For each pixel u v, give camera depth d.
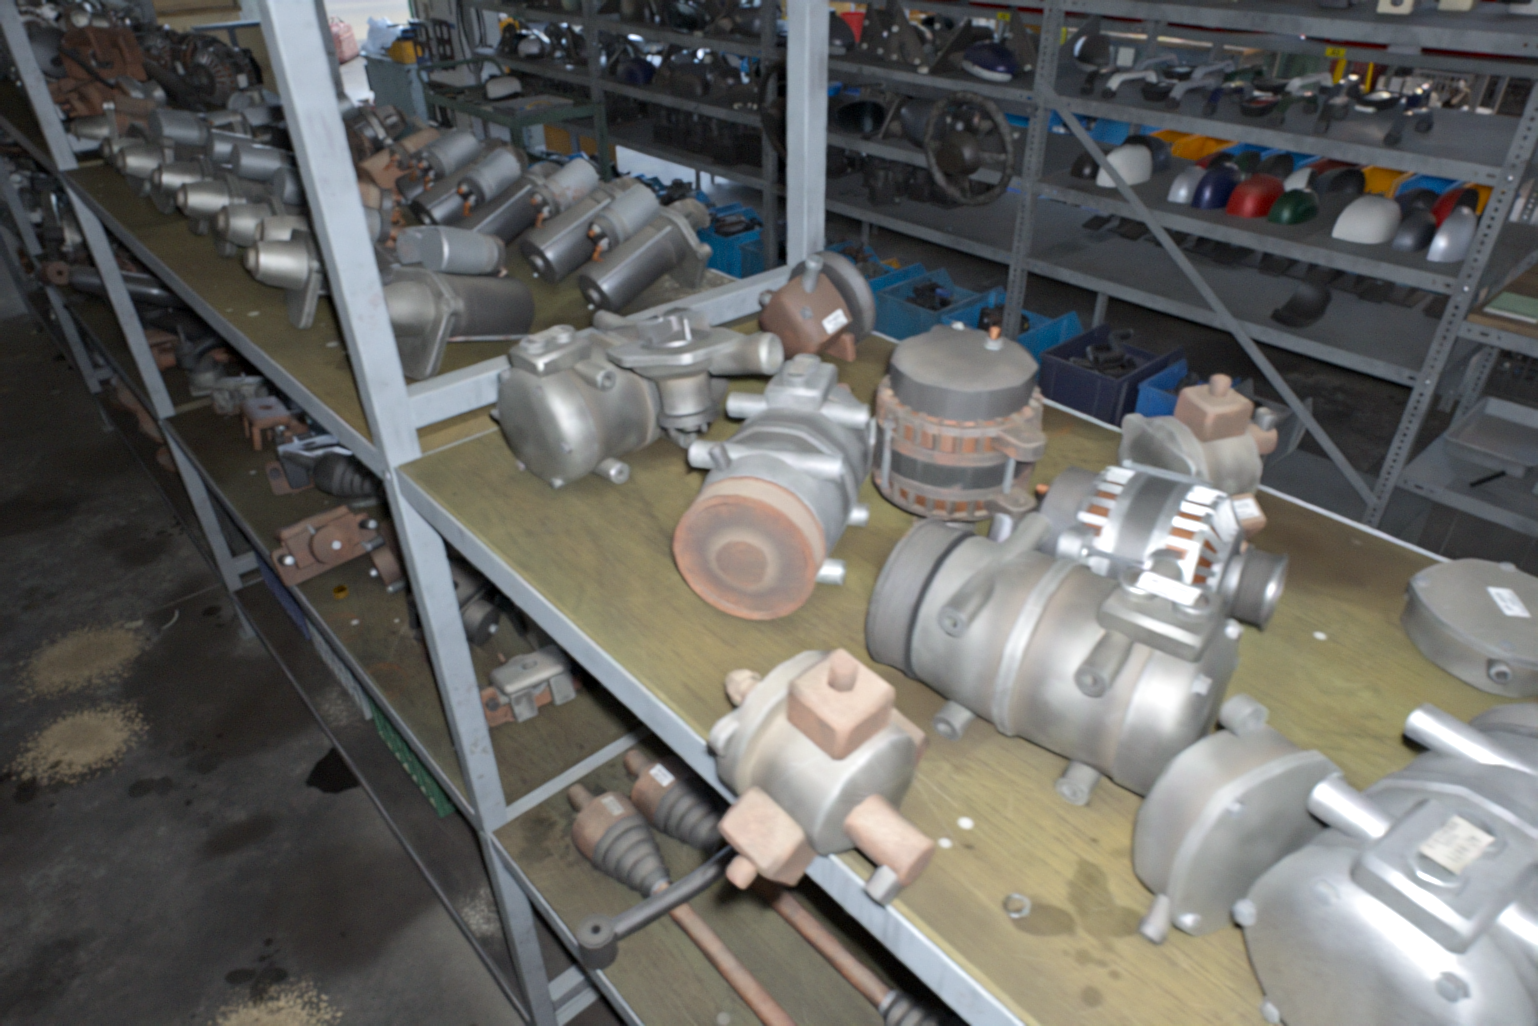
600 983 1.156
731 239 4.491
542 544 0.876
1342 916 0.441
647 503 0.931
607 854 1.203
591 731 1.467
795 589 0.748
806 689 0.538
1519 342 2.206
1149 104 2.704
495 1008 1.815
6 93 2.714
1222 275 2.958
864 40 3.443
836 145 3.538
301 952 1.913
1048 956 0.541
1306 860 0.472
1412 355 2.467
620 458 1.003
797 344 1.141
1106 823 0.616
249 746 2.365
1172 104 2.634
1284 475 3.145
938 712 0.697
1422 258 2.372
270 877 2.056
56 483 3.396
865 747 0.545
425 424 1.001
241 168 1.517
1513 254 2.386
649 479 0.968
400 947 1.920
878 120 3.480
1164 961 0.538
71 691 2.530
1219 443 0.835
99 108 2.163
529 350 0.887
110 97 2.187
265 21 0.777
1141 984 0.527
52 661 2.626
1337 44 3.598
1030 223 3.404
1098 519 0.712
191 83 2.492
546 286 1.436
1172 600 0.572
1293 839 0.534
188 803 2.222
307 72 0.795
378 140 1.944
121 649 2.664
